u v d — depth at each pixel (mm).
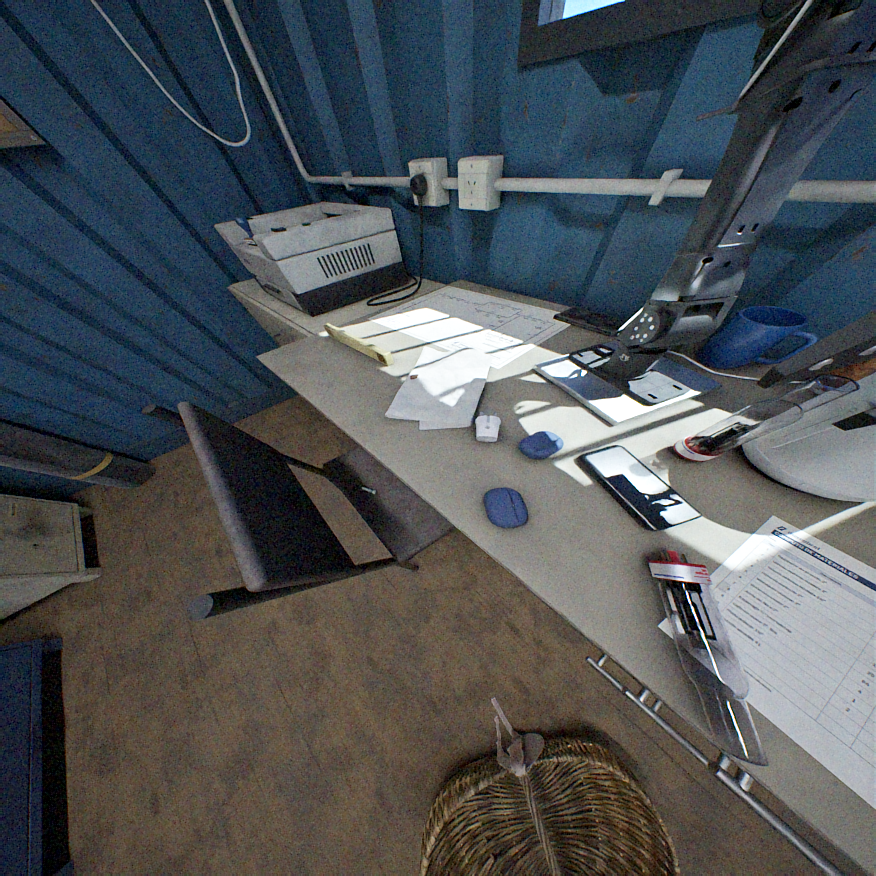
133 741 694
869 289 331
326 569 304
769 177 206
